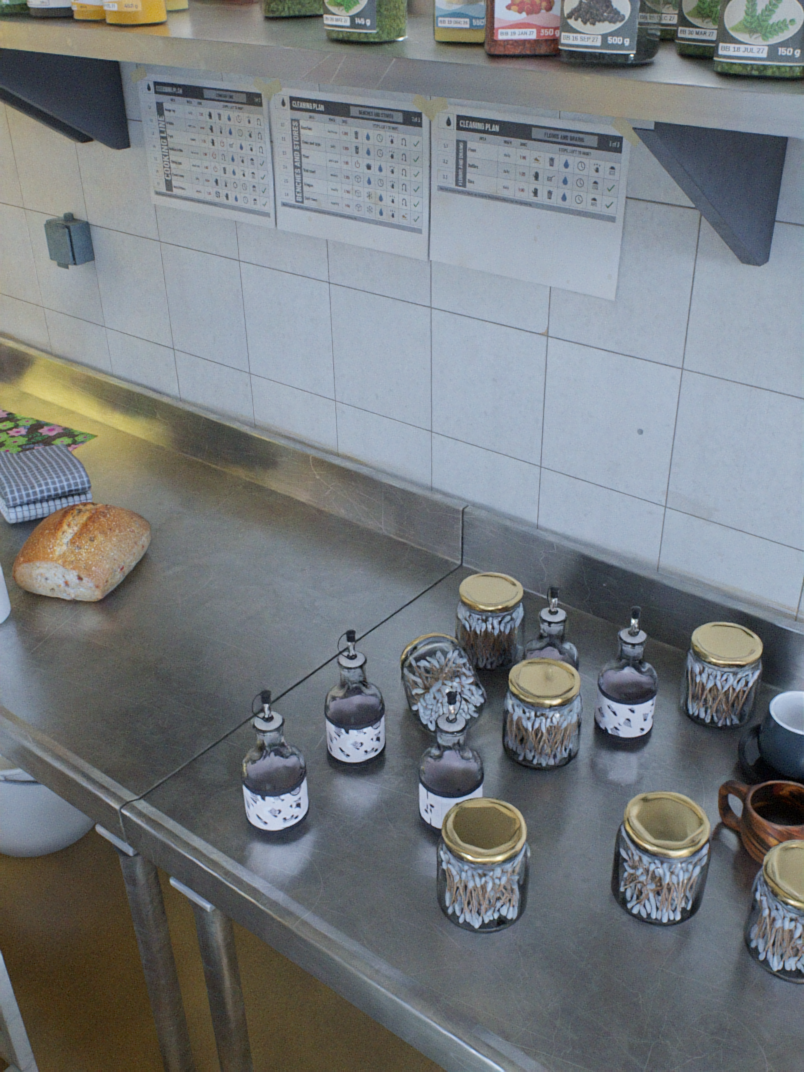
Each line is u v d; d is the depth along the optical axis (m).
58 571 1.628
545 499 1.621
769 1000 1.052
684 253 1.323
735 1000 1.052
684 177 1.036
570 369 1.497
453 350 1.612
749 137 1.107
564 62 1.010
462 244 1.517
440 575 1.706
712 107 0.890
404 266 1.604
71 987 2.125
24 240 2.189
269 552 1.773
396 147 1.521
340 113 1.558
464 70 1.019
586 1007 1.049
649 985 1.068
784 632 1.410
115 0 1.316
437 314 1.603
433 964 1.093
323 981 1.134
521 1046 1.015
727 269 1.297
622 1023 1.033
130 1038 2.029
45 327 2.273
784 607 1.439
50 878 2.360
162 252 1.936
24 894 2.324
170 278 1.952
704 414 1.397
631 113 0.935
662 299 1.366
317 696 1.457
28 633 1.591
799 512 1.370
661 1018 1.037
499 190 1.446
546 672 1.315
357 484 1.807
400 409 1.731
